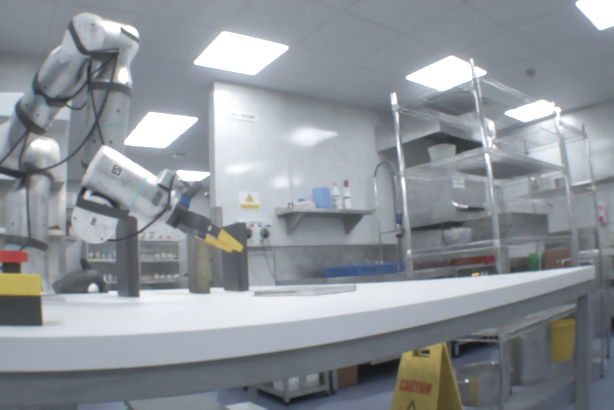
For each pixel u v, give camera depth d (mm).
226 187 3834
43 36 2784
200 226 964
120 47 948
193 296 1273
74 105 4122
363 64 3804
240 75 3895
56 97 941
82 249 7168
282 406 3026
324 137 4515
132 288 1258
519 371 2204
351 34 3273
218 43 3294
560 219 5106
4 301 395
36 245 1019
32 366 332
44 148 1077
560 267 2700
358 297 827
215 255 3727
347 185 4317
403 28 3188
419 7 2889
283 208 4095
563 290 888
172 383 411
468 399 2002
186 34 3103
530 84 4212
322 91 4376
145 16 2788
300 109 4403
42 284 1017
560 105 4804
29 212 1019
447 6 2860
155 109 4504
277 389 3192
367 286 1374
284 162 4202
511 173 2513
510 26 3081
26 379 334
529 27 3069
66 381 355
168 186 951
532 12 2845
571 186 2411
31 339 336
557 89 4311
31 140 990
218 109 3900
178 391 413
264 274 3908
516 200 2743
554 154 5197
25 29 2637
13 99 2648
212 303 877
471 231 2156
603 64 3597
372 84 4246
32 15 2494
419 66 3857
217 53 3454
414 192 4658
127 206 924
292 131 4308
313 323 501
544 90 4358
